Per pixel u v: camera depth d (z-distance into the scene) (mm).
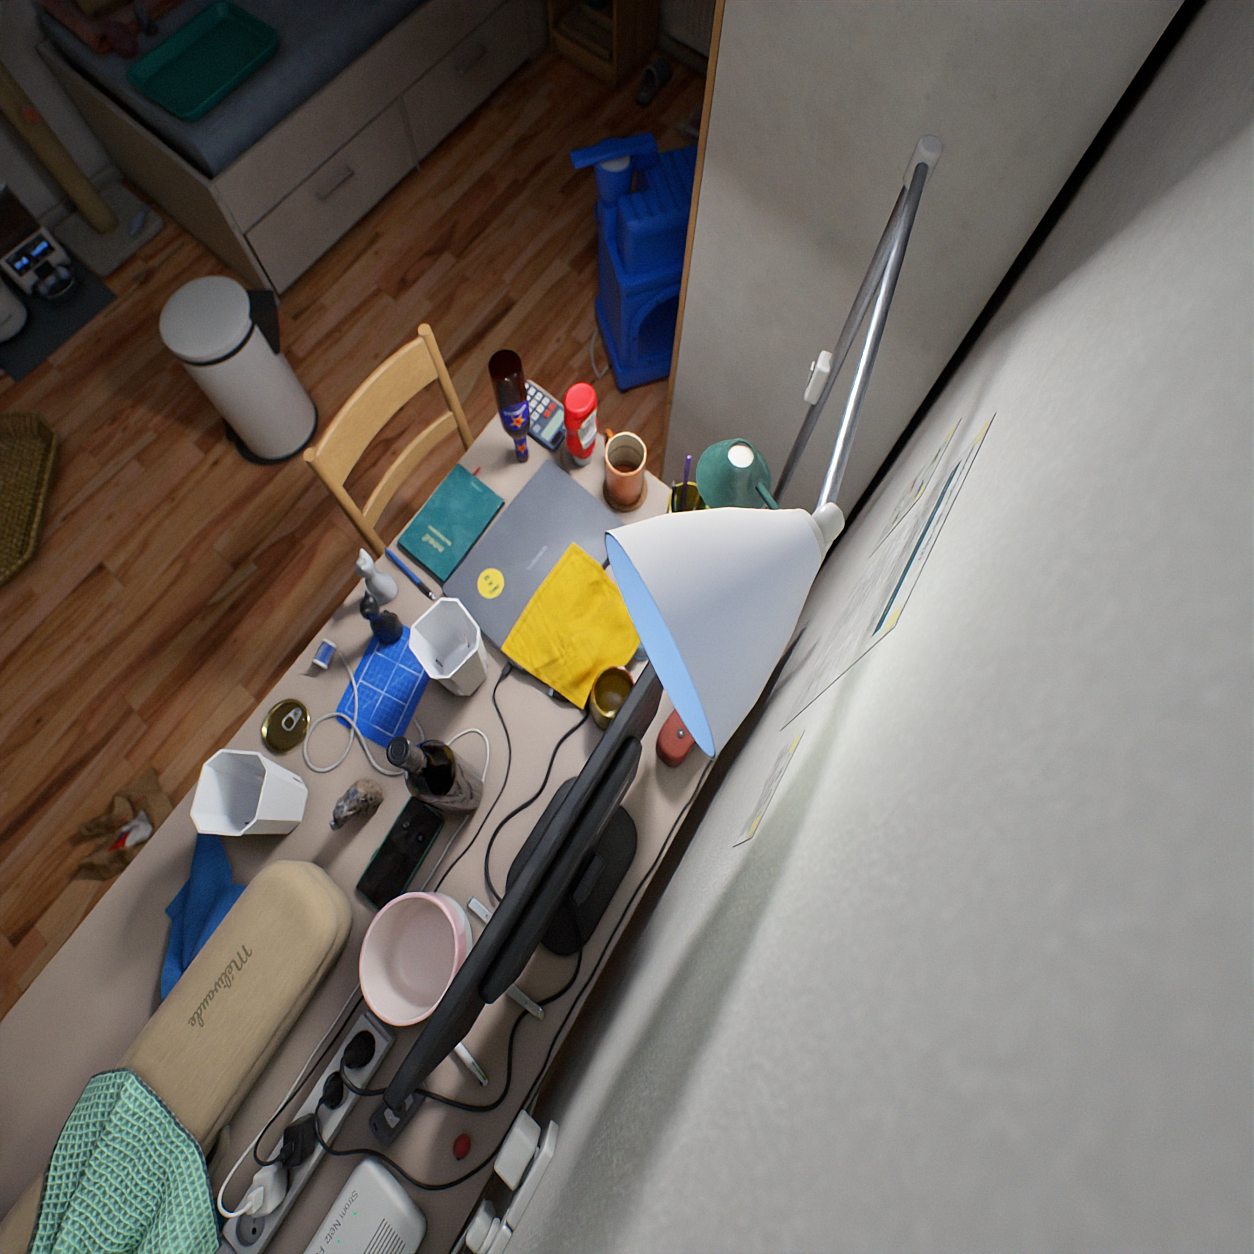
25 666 1774
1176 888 107
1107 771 140
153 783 1677
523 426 1065
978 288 903
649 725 932
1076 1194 95
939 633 321
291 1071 851
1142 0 615
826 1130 171
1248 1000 87
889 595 508
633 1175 323
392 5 2091
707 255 1193
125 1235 712
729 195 1072
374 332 2201
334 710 1014
